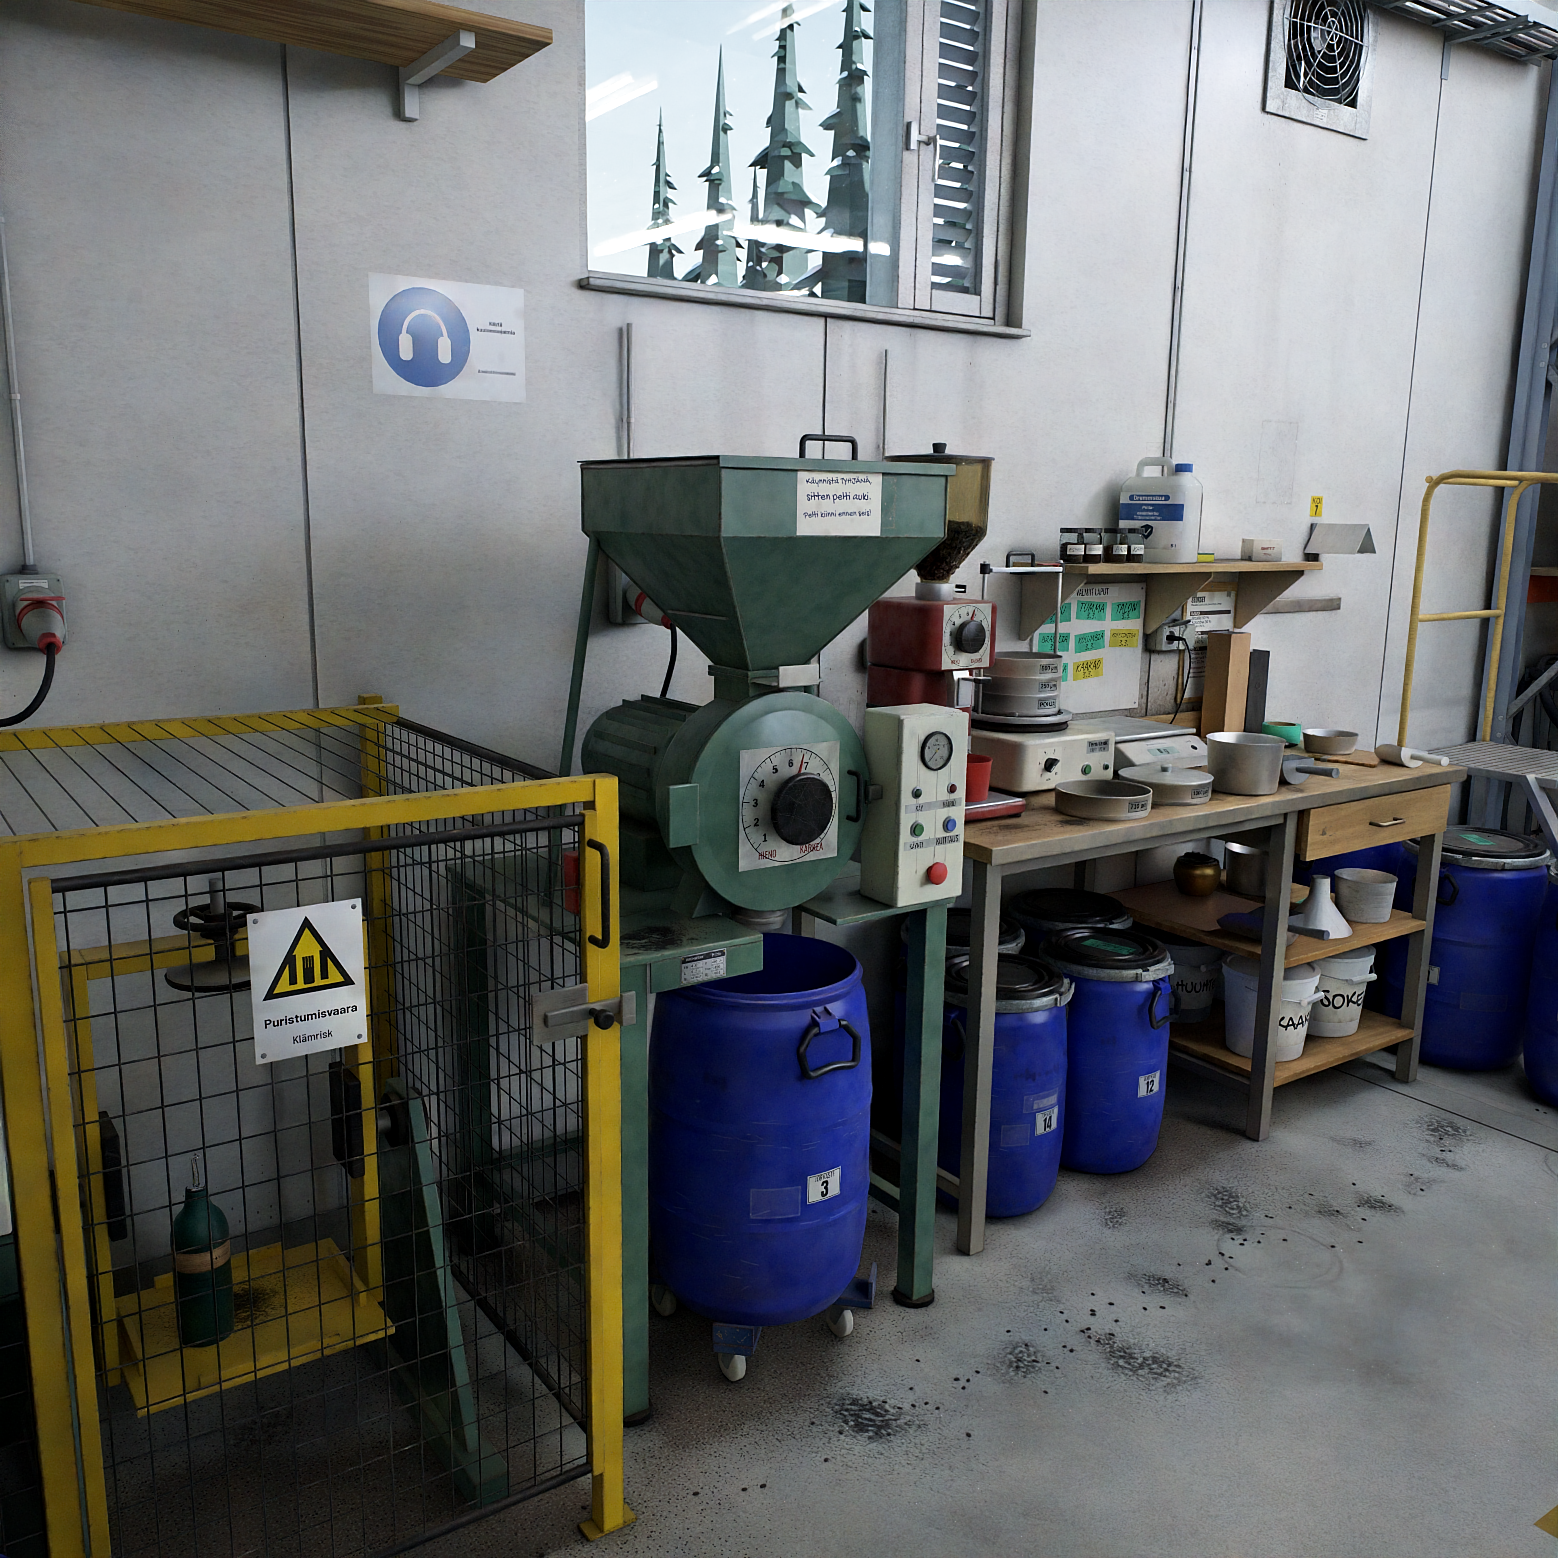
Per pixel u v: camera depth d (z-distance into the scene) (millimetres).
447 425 2594
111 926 2400
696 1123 2275
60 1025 1461
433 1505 2075
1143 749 3360
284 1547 1987
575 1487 2118
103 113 2191
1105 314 3526
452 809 1697
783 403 3014
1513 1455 2224
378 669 2596
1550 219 4490
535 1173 2971
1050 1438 2247
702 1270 2325
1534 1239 2895
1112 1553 2001
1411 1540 2035
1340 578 4295
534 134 2597
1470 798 4879
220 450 2373
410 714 2646
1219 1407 2332
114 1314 1995
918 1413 2305
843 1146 2322
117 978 2420
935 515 2204
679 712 2516
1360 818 3294
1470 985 3701
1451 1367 2453
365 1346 2453
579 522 2782
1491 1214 2996
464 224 2549
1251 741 3246
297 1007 1609
